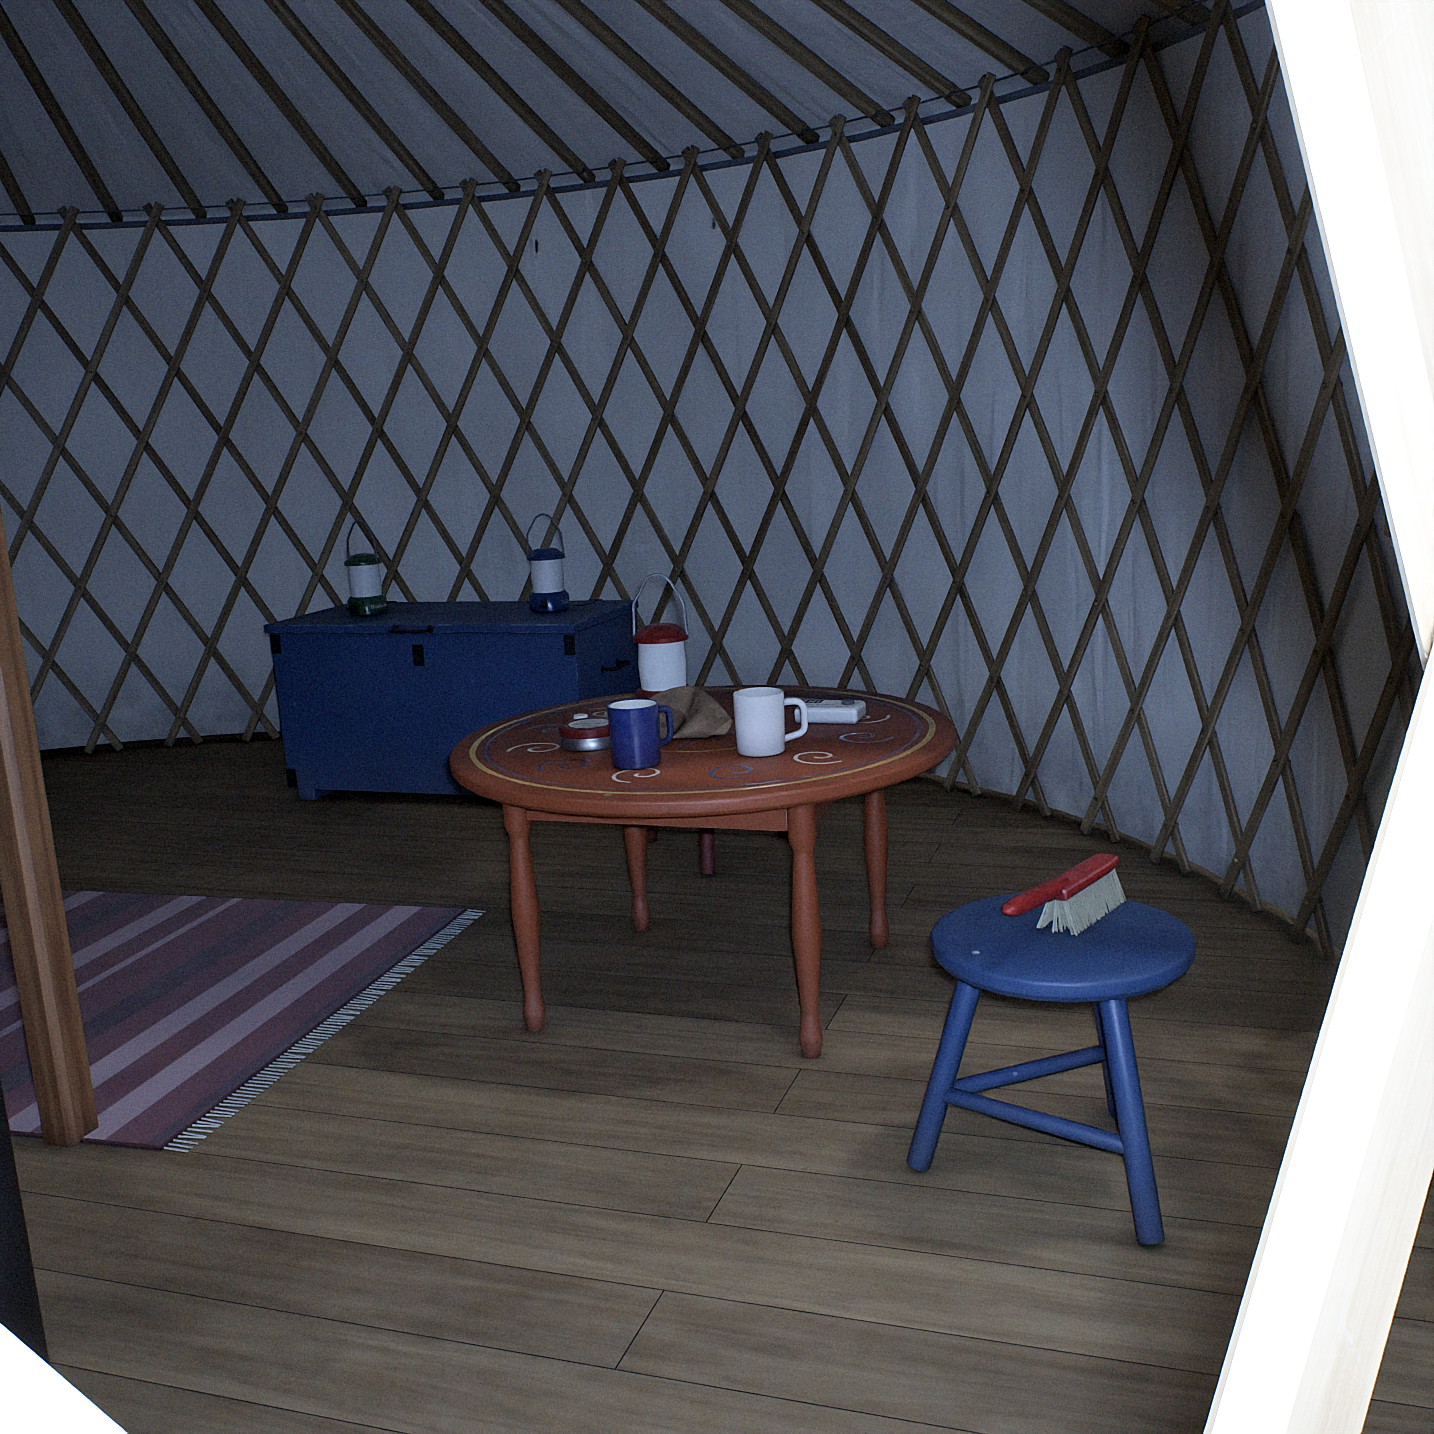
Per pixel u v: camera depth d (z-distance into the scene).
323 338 4.449
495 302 4.288
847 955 2.649
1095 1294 1.625
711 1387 1.505
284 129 4.057
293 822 3.738
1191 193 2.704
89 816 3.905
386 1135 2.073
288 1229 1.844
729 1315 1.623
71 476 4.517
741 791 2.070
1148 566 2.996
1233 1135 1.949
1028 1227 1.761
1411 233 0.187
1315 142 0.182
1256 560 2.654
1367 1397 0.198
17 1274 1.442
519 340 4.321
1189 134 2.716
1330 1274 0.186
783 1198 1.854
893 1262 1.705
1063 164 3.075
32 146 4.069
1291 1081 2.089
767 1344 1.569
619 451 4.241
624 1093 2.162
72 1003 2.078
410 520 4.519
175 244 4.404
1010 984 1.684
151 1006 2.571
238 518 4.602
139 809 3.950
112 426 4.514
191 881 3.293
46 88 3.812
